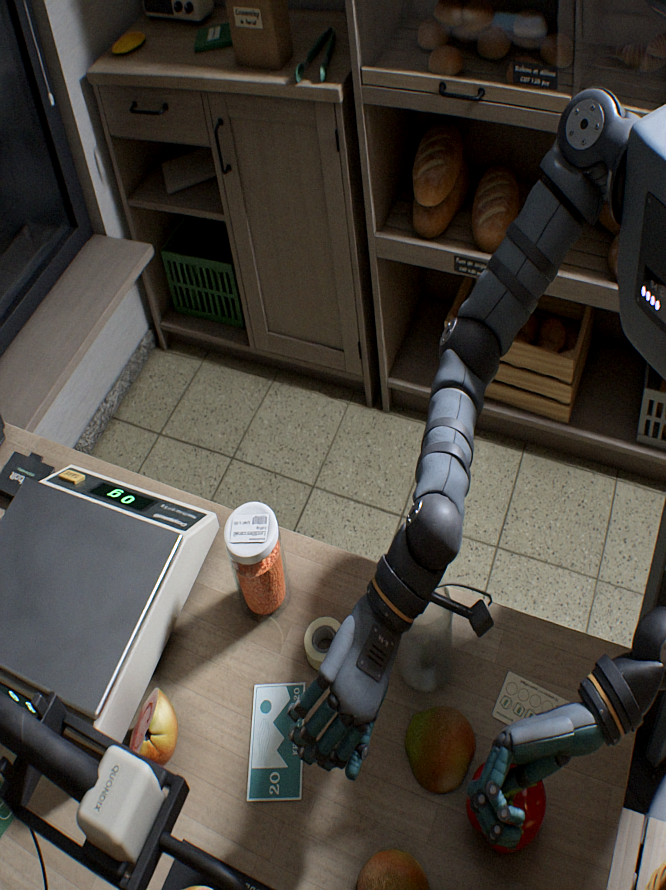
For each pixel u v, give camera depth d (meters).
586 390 2.367
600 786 0.886
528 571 2.174
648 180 0.820
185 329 2.817
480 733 0.951
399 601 0.824
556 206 0.939
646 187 0.827
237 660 1.060
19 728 0.654
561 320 2.472
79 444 2.624
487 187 2.144
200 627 1.098
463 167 2.250
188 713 1.024
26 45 2.166
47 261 2.450
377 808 0.917
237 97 2.132
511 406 2.375
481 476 2.387
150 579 1.028
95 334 2.326
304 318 2.524
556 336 2.363
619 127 0.877
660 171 0.796
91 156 2.445
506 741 0.715
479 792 0.726
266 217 2.351
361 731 0.837
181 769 0.979
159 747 0.939
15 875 0.918
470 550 2.244
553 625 1.019
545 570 2.167
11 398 2.192
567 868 0.839
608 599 2.082
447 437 0.896
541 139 2.190
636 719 0.702
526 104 1.779
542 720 0.726
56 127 2.351
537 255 0.953
